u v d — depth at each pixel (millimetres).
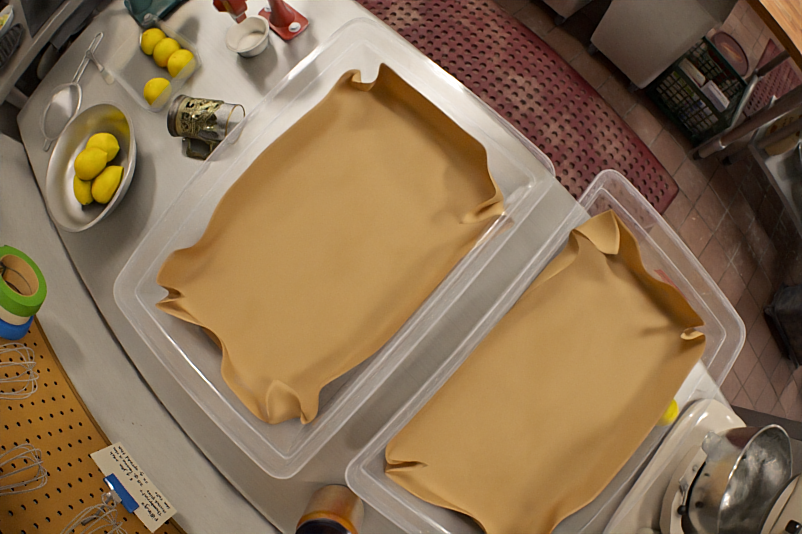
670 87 1460
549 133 1524
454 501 623
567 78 1562
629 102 1557
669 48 1149
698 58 1435
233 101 690
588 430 636
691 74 1376
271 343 647
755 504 489
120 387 665
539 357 647
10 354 405
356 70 640
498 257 667
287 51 699
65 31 746
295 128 620
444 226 664
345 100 667
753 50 1616
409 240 662
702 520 446
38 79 1136
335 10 708
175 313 588
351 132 677
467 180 667
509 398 641
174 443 691
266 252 660
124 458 457
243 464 634
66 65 705
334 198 668
